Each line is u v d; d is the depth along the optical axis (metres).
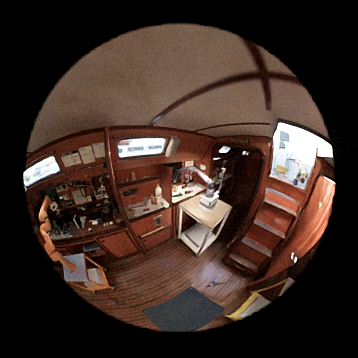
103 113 0.290
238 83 0.152
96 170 0.663
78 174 0.527
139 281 0.634
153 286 0.603
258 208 0.834
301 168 0.517
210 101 0.331
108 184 0.748
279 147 1.112
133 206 1.070
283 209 0.552
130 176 1.034
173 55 0.078
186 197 1.323
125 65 0.077
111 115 0.346
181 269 0.928
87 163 0.546
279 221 0.592
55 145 0.198
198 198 1.331
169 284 0.669
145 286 0.576
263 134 0.687
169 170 1.036
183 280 0.742
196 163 1.821
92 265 0.517
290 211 0.473
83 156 0.476
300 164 0.577
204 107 0.406
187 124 0.745
